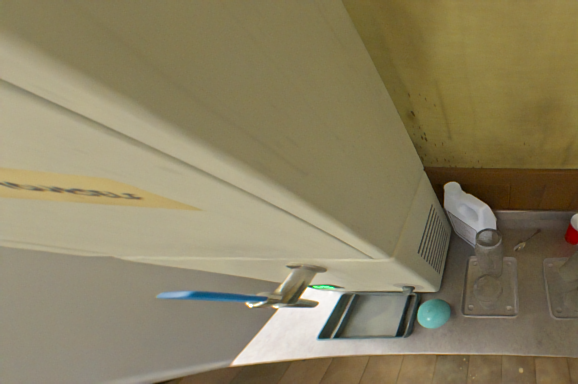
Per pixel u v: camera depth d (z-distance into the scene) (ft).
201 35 0.429
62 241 0.793
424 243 1.299
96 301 2.002
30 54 0.325
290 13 0.574
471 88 1.088
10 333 1.824
